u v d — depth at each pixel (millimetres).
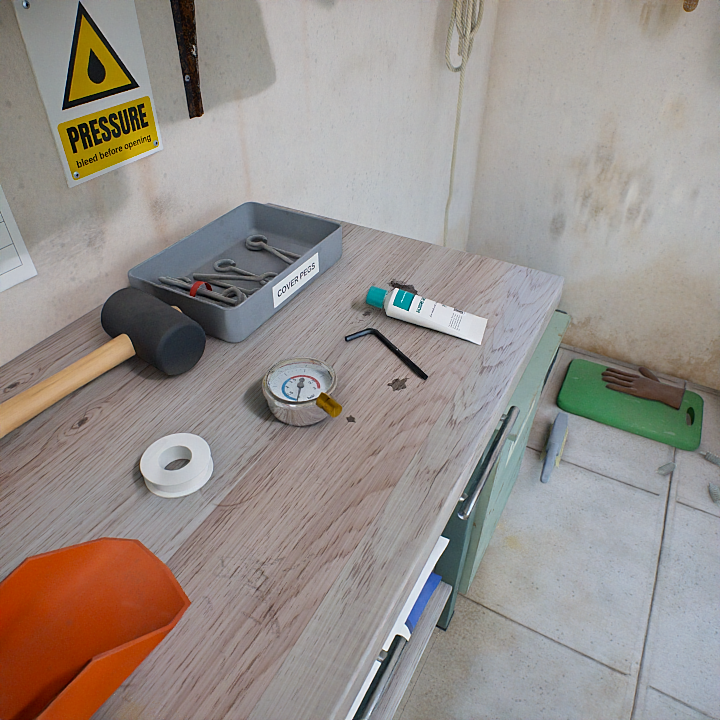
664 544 1328
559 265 1791
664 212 1552
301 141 890
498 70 1561
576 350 1910
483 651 1136
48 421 495
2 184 503
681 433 1571
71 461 460
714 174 1442
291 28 783
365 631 353
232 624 356
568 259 1765
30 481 443
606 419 1621
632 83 1422
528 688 1080
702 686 1079
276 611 363
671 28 1319
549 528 1363
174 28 613
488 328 607
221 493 436
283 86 808
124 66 570
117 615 328
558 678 1094
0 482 442
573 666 1112
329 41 871
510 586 1246
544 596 1228
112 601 333
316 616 361
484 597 1226
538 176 1669
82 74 533
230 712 316
